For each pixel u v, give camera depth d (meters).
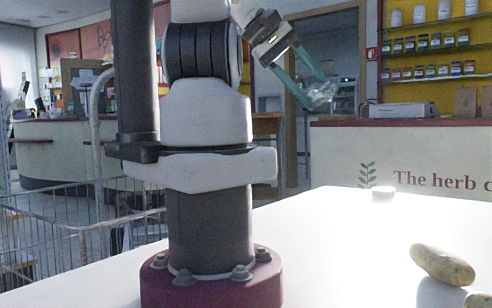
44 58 8.524
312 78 8.454
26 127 5.298
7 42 8.028
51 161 5.040
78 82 7.104
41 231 3.465
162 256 0.464
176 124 0.412
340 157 2.349
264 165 0.437
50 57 8.441
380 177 2.206
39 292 0.512
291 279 0.526
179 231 0.430
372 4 4.171
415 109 2.237
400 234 0.699
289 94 4.928
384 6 4.071
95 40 7.603
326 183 2.426
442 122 1.970
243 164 0.419
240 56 0.437
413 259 0.539
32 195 5.136
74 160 4.877
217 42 0.406
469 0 3.443
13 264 2.255
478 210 0.842
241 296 0.399
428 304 0.448
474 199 1.919
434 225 0.745
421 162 2.058
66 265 2.641
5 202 2.470
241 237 0.437
